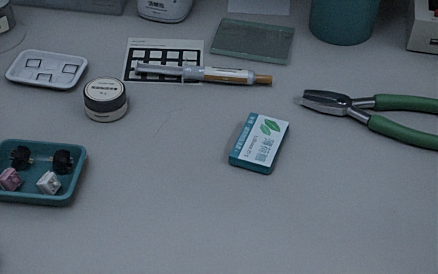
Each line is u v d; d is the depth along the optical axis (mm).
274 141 562
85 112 600
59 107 604
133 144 571
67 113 598
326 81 644
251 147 556
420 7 675
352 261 485
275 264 481
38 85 621
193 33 699
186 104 613
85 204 519
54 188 517
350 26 672
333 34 682
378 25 721
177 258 483
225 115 603
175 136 580
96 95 580
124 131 583
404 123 601
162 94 622
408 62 671
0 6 664
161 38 691
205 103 614
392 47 690
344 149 574
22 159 530
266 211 519
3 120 589
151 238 496
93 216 510
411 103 606
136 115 599
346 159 564
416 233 507
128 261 480
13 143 548
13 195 504
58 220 506
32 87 625
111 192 529
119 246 489
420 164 563
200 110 607
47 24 704
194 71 634
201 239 496
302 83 641
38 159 551
